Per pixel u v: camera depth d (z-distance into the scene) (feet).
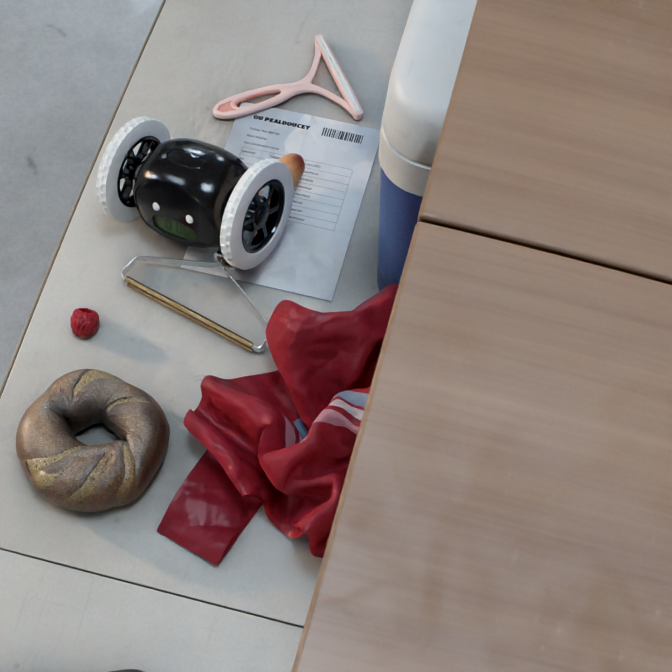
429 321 1.298
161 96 3.540
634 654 1.193
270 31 3.612
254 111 3.495
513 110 1.380
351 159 3.463
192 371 3.273
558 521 1.233
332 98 3.502
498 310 1.302
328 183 3.439
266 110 3.516
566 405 1.270
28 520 3.155
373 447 1.257
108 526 3.149
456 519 1.234
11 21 7.262
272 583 3.103
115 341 3.301
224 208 3.118
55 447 3.074
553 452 1.254
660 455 1.253
